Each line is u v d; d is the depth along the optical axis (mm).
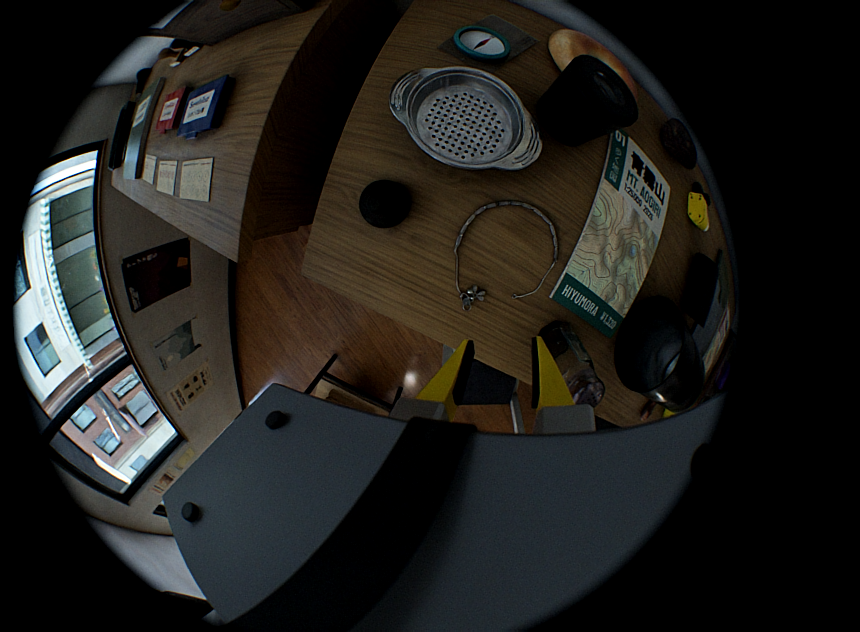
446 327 220
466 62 102
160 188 216
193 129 143
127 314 662
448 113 135
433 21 79
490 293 192
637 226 103
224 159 168
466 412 1362
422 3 63
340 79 182
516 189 147
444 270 197
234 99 133
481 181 155
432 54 106
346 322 1331
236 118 144
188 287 1077
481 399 894
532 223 154
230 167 171
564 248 151
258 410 59
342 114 240
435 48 101
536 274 170
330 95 193
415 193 176
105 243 420
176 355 1125
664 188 62
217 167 174
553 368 53
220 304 1447
